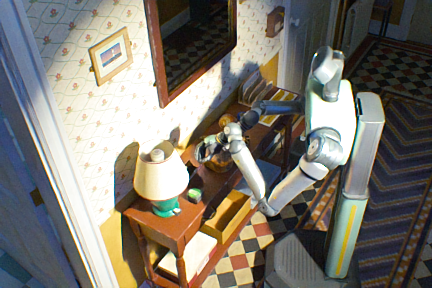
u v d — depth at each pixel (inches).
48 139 63.15
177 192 78.25
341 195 83.19
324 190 131.11
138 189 78.57
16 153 68.03
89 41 64.52
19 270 114.65
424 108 157.82
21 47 54.63
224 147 89.12
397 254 114.39
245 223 113.57
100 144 74.37
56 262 86.56
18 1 51.71
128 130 79.50
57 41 59.73
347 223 85.46
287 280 98.70
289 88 143.00
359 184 79.03
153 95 82.24
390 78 172.39
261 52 115.76
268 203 73.62
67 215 73.56
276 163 129.06
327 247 97.74
